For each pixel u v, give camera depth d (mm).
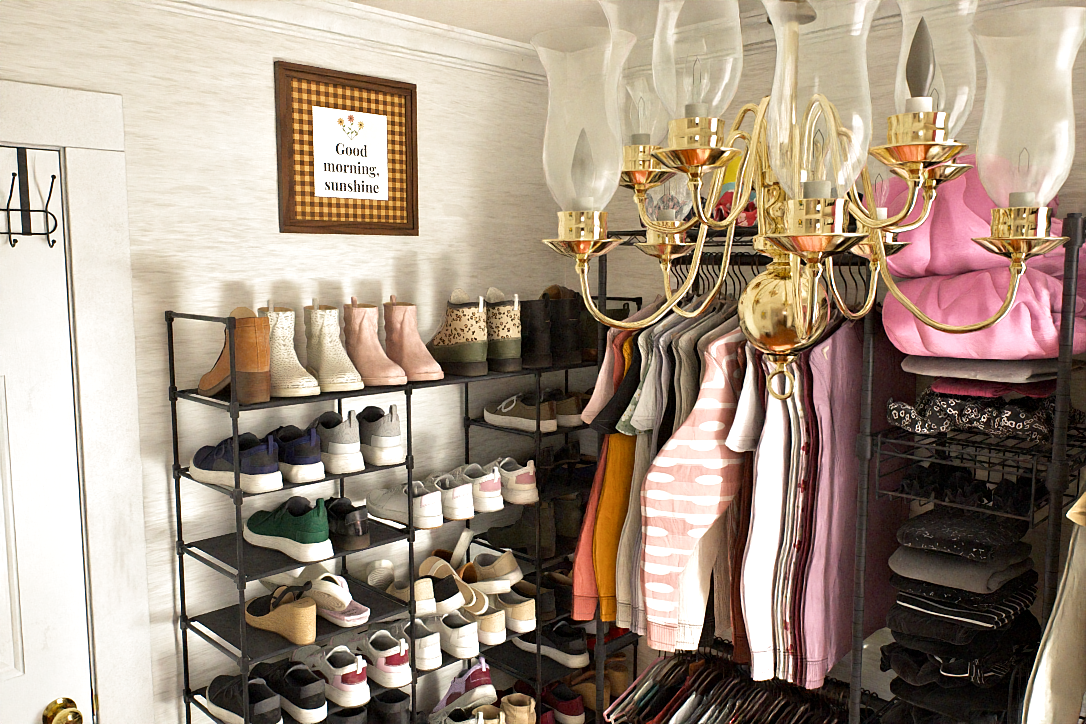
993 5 1779
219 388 1725
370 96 2139
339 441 1806
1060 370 1340
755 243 963
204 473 1736
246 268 1962
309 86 2023
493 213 2465
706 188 2306
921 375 1947
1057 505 1358
